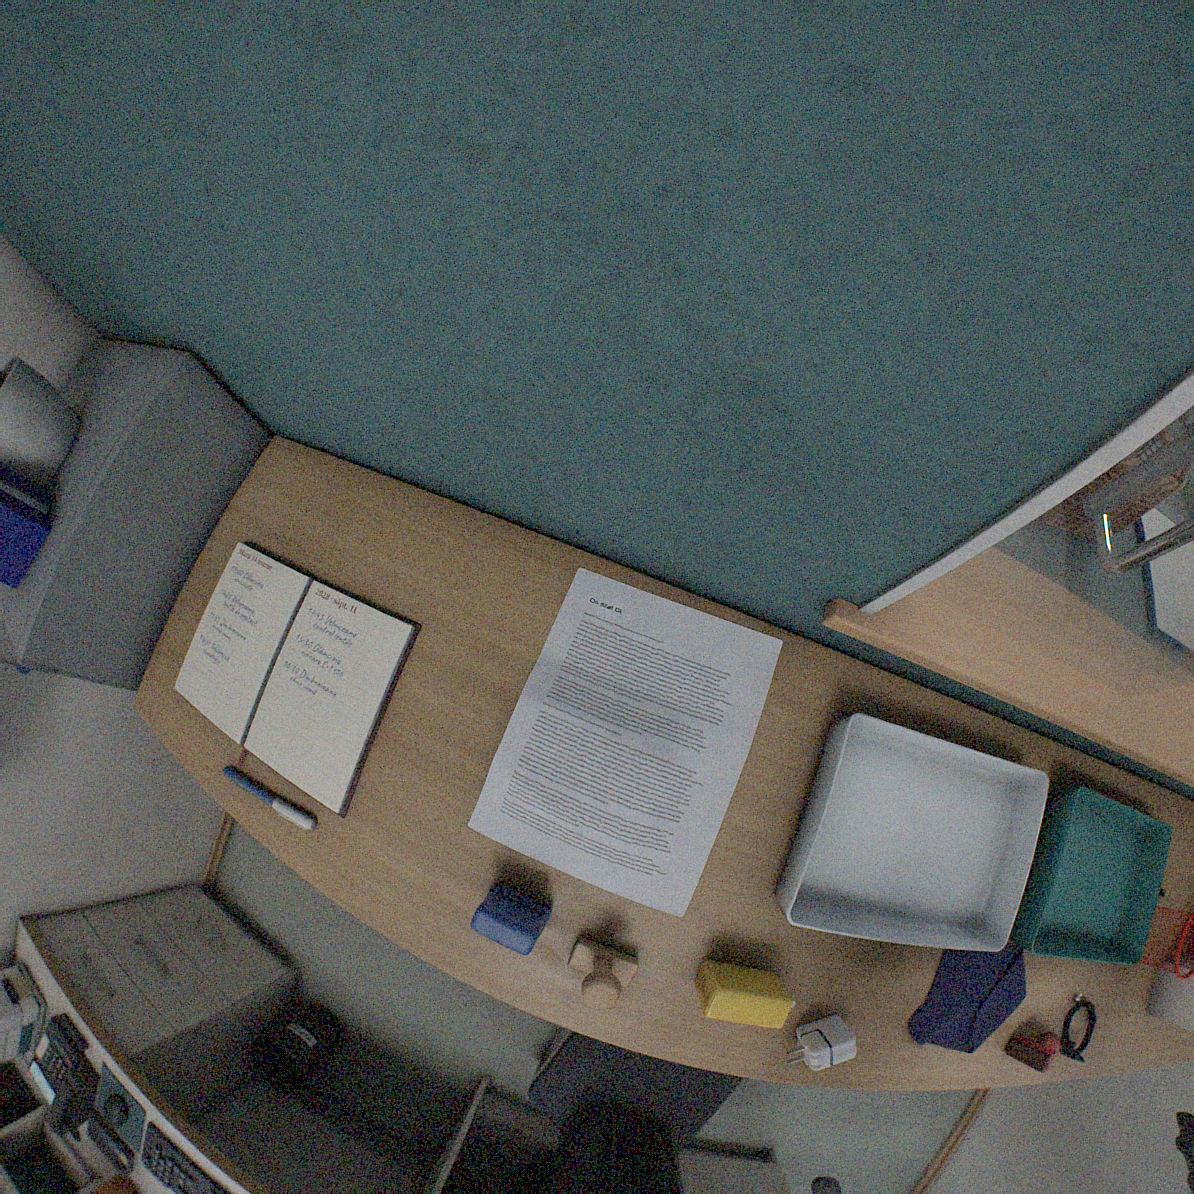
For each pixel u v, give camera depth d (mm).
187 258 208
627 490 315
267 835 354
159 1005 467
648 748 370
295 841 354
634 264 147
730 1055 279
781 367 165
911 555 234
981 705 382
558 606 432
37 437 271
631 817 350
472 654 418
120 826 683
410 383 290
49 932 381
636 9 61
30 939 322
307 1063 671
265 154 122
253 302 247
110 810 654
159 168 124
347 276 200
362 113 103
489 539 458
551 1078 723
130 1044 325
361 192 143
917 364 132
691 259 137
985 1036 238
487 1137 694
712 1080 680
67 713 539
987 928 283
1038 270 77
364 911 333
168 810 857
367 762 383
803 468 215
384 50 78
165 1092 353
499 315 199
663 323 170
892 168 78
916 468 176
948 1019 256
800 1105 782
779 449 211
